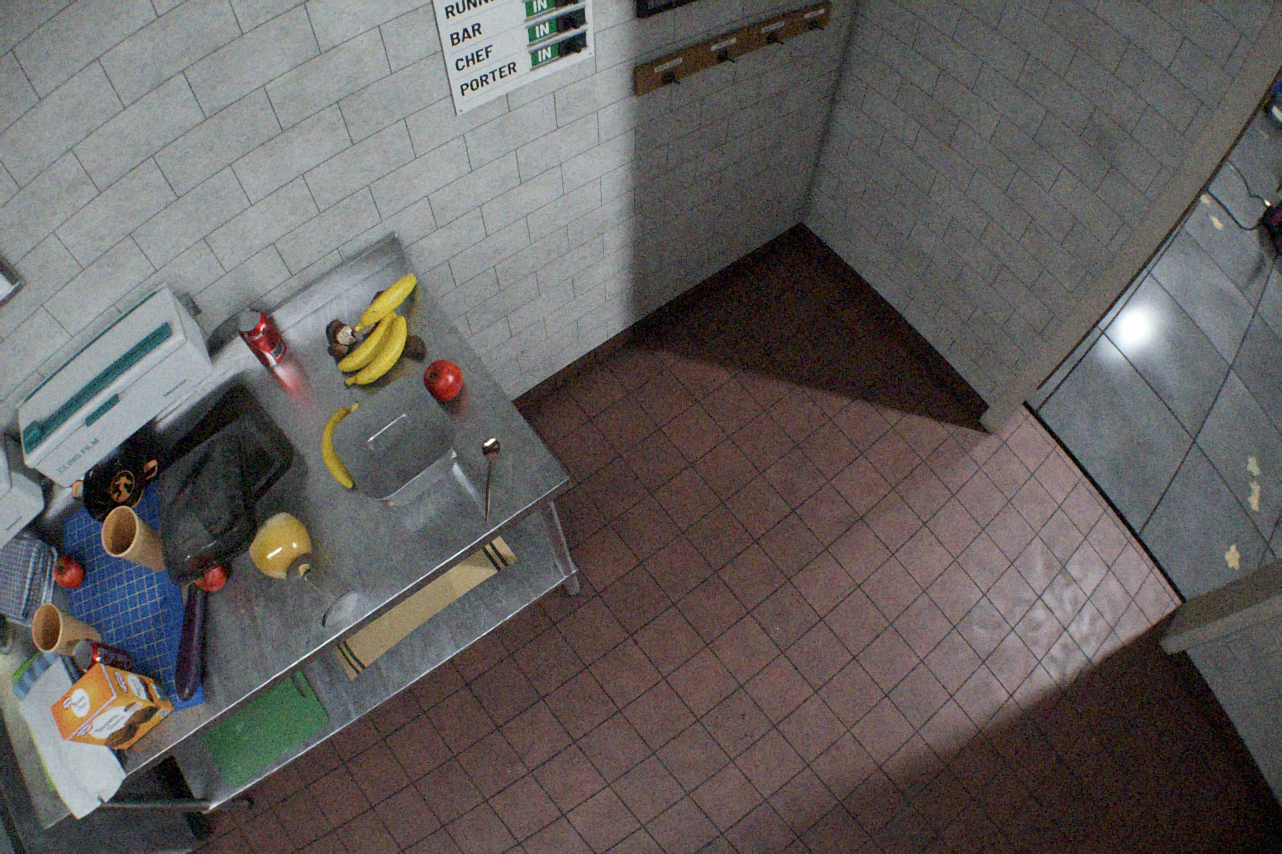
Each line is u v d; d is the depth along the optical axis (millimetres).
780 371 2248
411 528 1075
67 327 869
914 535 1998
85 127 674
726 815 1643
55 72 578
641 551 1982
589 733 1748
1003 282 1755
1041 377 1814
